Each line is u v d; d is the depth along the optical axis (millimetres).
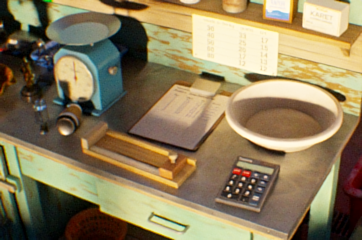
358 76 1916
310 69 1973
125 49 2186
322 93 1950
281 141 1726
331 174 2053
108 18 1945
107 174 1704
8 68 2057
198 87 2056
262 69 2043
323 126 1900
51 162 1857
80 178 1833
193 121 1911
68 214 2302
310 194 1665
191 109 1965
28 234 2114
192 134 1855
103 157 1736
